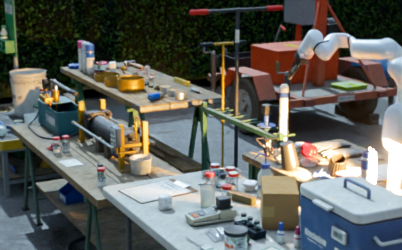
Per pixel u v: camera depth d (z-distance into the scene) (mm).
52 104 5564
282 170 3777
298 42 8281
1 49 6798
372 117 8076
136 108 5243
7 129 6072
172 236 3109
